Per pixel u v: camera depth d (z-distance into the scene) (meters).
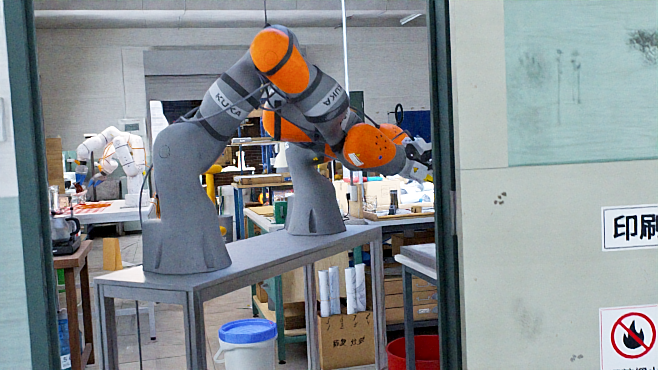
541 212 1.466
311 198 2.610
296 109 2.231
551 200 1.467
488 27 1.431
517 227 1.464
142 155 4.813
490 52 1.434
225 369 3.643
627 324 1.499
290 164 2.647
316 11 8.221
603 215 1.479
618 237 1.485
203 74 10.131
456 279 1.526
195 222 1.946
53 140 7.233
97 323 1.942
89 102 9.939
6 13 1.280
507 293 1.471
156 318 4.824
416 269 2.007
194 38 10.262
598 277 1.487
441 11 1.500
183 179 1.914
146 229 1.996
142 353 4.005
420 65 11.183
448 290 1.560
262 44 1.784
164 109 12.819
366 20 10.328
